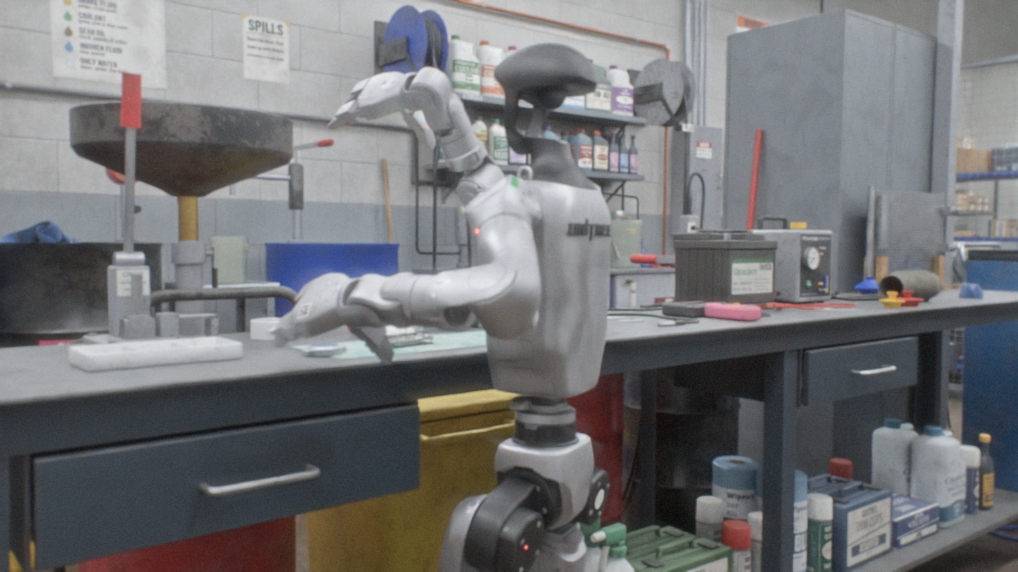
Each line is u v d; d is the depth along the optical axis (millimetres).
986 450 2708
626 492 2546
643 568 1751
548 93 1155
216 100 3694
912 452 2580
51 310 2773
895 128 2965
